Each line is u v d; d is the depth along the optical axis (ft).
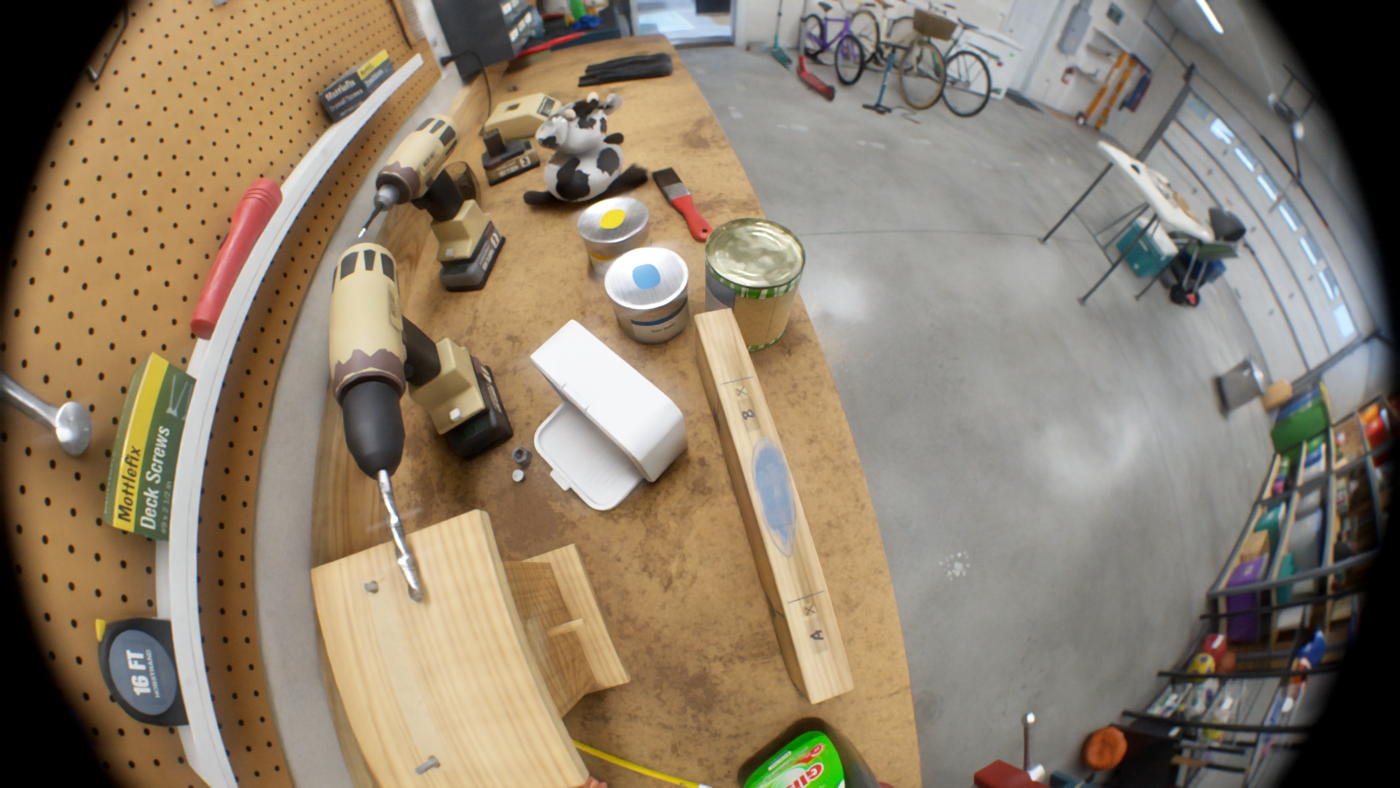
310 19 0.524
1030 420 4.374
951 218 5.955
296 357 0.988
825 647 0.823
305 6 0.451
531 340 1.523
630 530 1.231
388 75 1.011
